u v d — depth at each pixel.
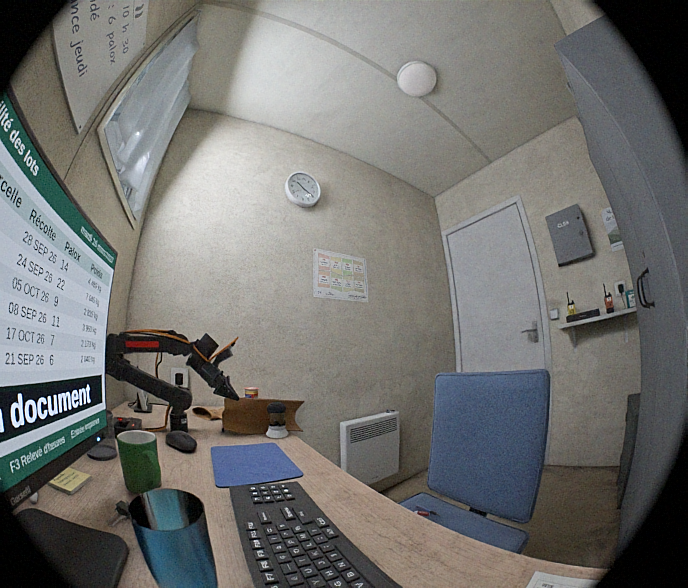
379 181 2.002
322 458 0.530
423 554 0.184
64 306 0.175
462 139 1.595
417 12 0.717
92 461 0.274
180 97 0.922
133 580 0.086
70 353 0.185
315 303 1.452
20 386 0.084
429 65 1.022
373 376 1.557
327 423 1.329
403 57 1.012
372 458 1.329
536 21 0.493
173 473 0.358
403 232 2.009
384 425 1.421
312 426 1.281
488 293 1.840
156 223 1.057
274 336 1.286
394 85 1.219
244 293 1.249
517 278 1.600
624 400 0.686
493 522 0.417
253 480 0.392
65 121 0.223
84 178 0.382
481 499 0.490
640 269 0.394
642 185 0.221
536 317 1.429
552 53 0.628
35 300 0.119
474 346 1.915
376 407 1.521
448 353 2.022
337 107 1.417
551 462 1.065
